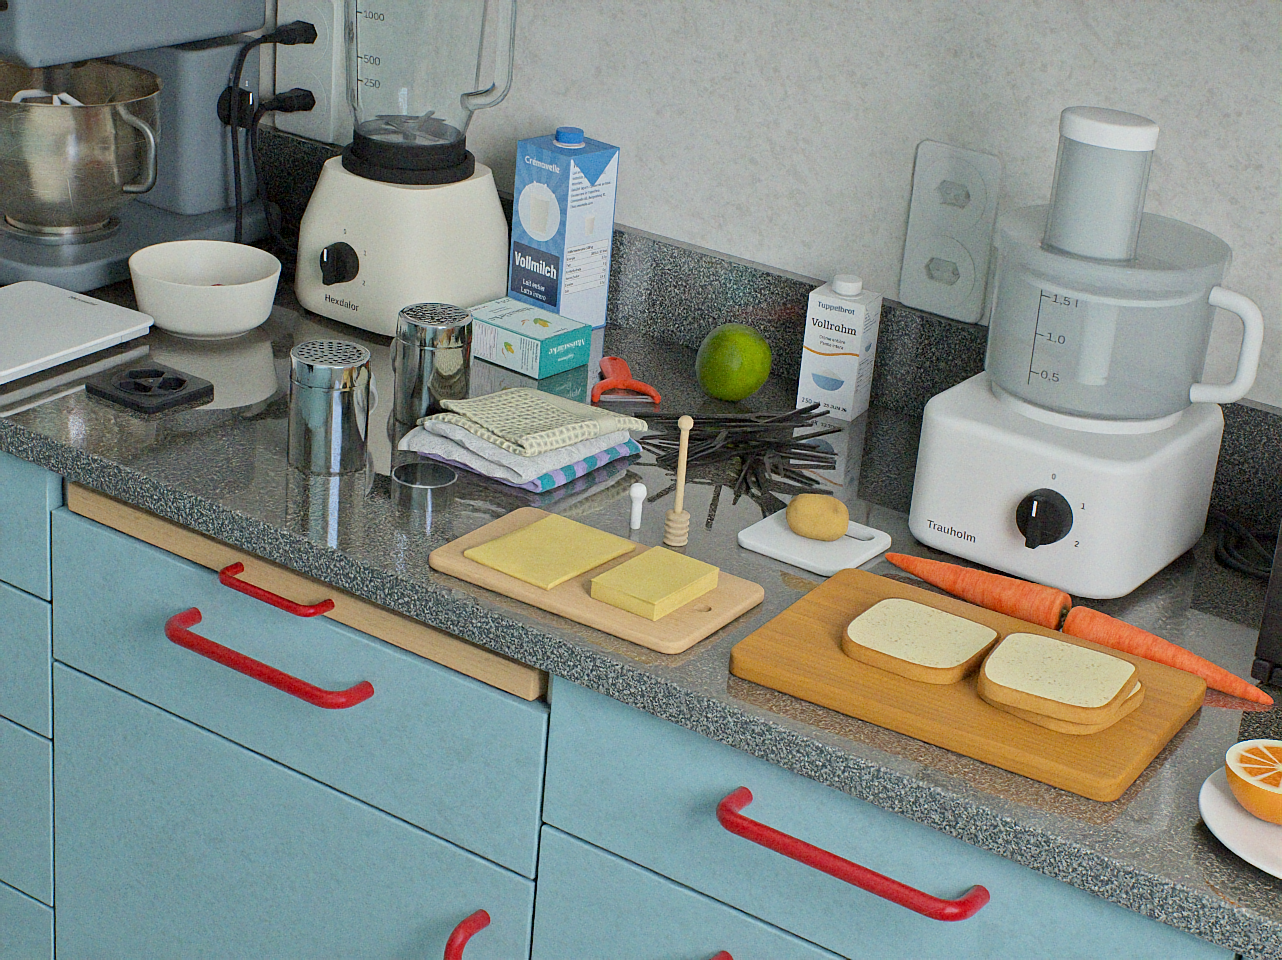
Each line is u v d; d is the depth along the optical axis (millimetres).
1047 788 1602
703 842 1747
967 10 2128
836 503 1932
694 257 2349
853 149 2234
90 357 2215
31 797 2213
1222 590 1932
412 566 1846
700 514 1989
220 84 2510
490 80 2464
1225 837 1527
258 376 2206
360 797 1951
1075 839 1542
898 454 2156
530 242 2368
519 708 1819
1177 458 1884
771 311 2313
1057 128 2108
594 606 1783
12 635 2164
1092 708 1625
